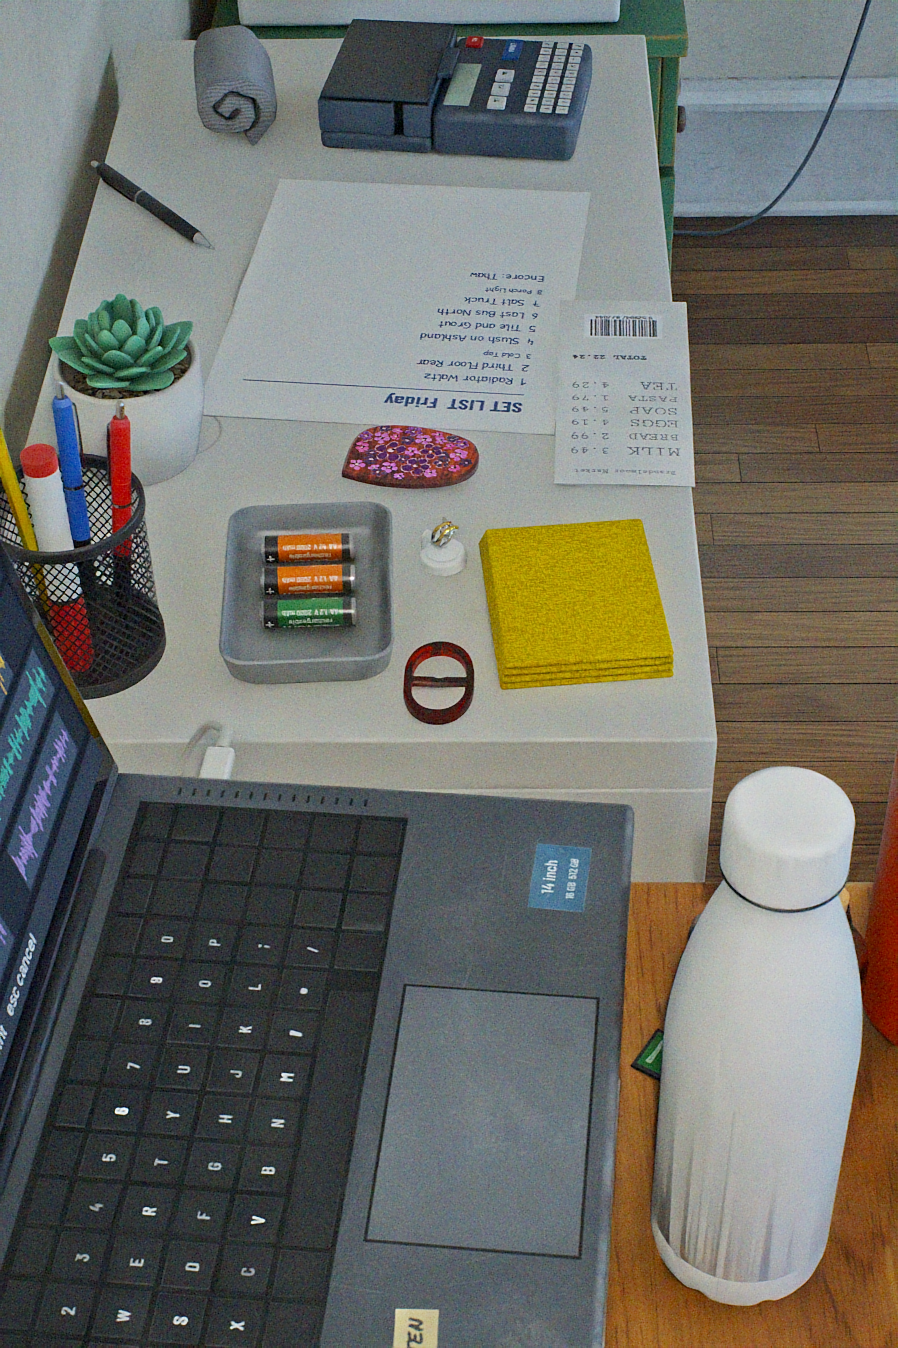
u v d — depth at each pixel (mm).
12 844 788
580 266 1382
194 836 862
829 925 722
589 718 1071
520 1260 716
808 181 2865
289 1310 703
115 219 1440
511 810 870
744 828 694
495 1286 709
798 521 2407
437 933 823
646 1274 867
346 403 1274
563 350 1306
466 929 824
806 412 2560
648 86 1561
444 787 1085
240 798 879
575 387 1280
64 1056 783
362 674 1086
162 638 1108
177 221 1417
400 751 1068
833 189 2872
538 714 1074
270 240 1413
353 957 814
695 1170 796
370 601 1138
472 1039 784
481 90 1487
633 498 1202
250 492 1214
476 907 832
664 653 1083
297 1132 756
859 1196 891
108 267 1395
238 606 1132
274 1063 778
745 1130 765
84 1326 701
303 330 1333
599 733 1063
